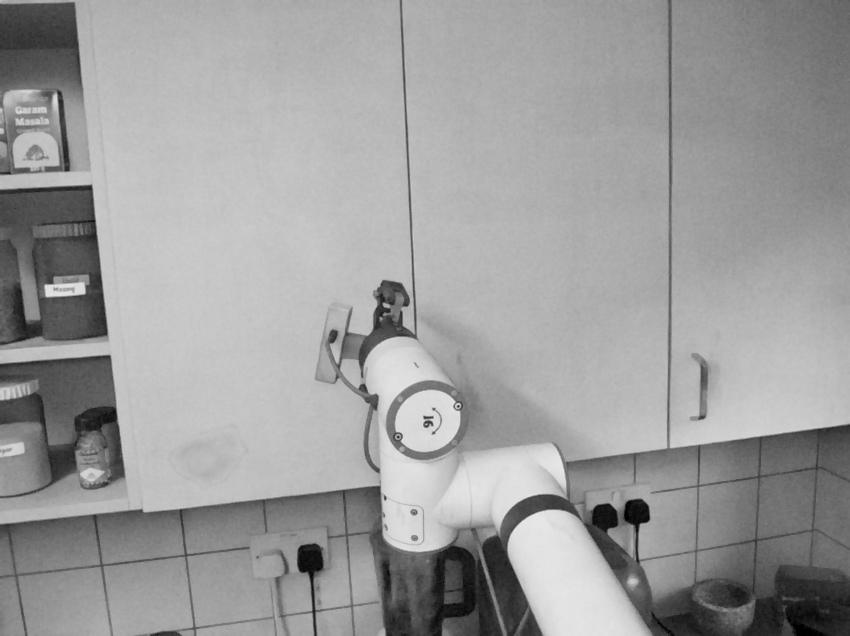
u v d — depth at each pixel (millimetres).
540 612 603
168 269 995
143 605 1383
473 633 1538
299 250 1028
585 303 1129
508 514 704
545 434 1148
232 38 968
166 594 1390
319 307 1046
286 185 1011
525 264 1100
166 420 1025
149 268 990
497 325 1105
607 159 1102
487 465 759
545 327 1121
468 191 1065
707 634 1521
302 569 1403
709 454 1593
